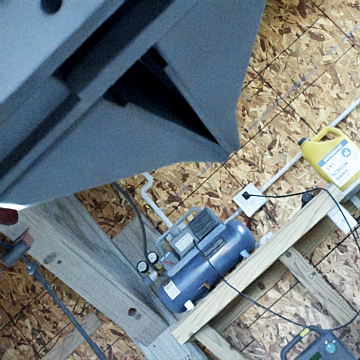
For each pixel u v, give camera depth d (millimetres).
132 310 3169
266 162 3343
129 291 3117
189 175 3406
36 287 3475
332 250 3225
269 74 3402
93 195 3487
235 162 3372
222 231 3083
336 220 2852
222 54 113
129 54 90
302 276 3001
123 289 3100
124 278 3333
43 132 92
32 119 89
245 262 2895
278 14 3436
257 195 3153
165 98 143
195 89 117
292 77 3378
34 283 3480
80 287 3031
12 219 2306
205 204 3370
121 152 115
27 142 92
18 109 85
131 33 88
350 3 3375
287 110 3359
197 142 141
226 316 3234
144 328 3216
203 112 130
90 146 105
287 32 3414
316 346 2874
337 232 3232
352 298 3178
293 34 3407
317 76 3355
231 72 123
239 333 3253
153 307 3242
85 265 2996
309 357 2869
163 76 125
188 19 94
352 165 3043
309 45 3384
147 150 124
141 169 129
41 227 2867
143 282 3139
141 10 88
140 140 117
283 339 3210
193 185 3395
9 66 79
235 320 3258
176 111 141
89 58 89
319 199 2873
